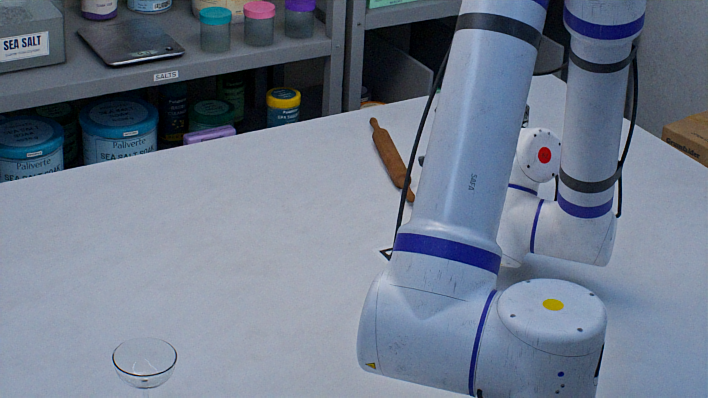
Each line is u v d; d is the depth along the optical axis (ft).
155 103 11.333
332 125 9.624
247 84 11.807
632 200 8.931
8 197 8.230
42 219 8.024
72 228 7.963
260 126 11.408
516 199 7.636
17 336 6.869
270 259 7.857
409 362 5.975
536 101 10.316
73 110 10.416
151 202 8.354
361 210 8.505
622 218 8.688
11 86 8.978
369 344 5.999
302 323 7.268
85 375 6.626
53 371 6.625
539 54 12.023
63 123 10.291
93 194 8.376
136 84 9.411
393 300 6.017
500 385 5.897
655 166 9.435
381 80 11.696
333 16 10.172
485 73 6.282
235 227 8.165
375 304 6.015
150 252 7.800
